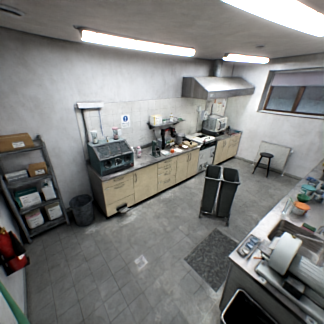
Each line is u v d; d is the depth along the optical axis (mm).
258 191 3931
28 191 2509
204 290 2106
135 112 3367
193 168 4187
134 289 2094
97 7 1141
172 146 3902
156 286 2125
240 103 4984
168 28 1532
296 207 2022
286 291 1287
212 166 3170
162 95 3652
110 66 2787
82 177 3158
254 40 2069
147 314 1897
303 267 1258
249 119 4910
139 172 3076
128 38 1878
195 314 1910
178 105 4045
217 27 1501
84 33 1620
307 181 2691
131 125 3415
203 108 4688
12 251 1600
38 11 1338
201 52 2989
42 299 2030
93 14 1272
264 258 1415
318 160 4051
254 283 1410
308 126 4014
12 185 2232
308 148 4117
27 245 2616
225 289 1699
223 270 2315
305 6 1066
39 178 2386
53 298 2032
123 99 3122
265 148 4699
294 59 3918
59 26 1681
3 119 2232
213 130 4564
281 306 1292
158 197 3650
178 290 2095
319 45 2747
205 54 3255
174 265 2354
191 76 3991
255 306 1442
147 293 2060
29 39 2140
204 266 2350
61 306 1967
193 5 1056
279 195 3822
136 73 3107
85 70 2587
